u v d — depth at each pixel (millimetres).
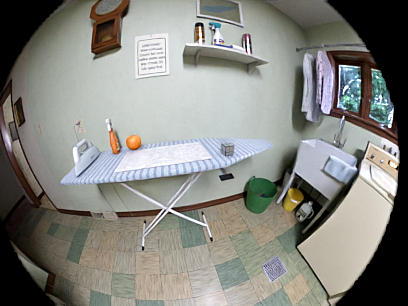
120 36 388
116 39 362
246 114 876
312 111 731
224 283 511
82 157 431
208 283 525
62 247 463
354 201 212
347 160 493
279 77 760
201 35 467
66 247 493
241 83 746
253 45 594
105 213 988
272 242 753
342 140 580
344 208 274
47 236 440
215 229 995
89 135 656
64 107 484
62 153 621
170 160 510
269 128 993
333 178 471
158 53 535
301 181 1112
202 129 859
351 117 412
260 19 449
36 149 469
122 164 485
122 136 739
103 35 339
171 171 435
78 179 363
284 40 561
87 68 432
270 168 1270
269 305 244
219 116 839
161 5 328
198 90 720
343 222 253
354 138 423
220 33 485
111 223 974
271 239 784
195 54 567
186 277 577
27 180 622
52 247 377
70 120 549
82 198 873
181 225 1052
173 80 654
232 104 814
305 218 805
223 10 402
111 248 709
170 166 467
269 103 869
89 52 374
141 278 523
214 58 625
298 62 691
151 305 326
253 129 957
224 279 542
